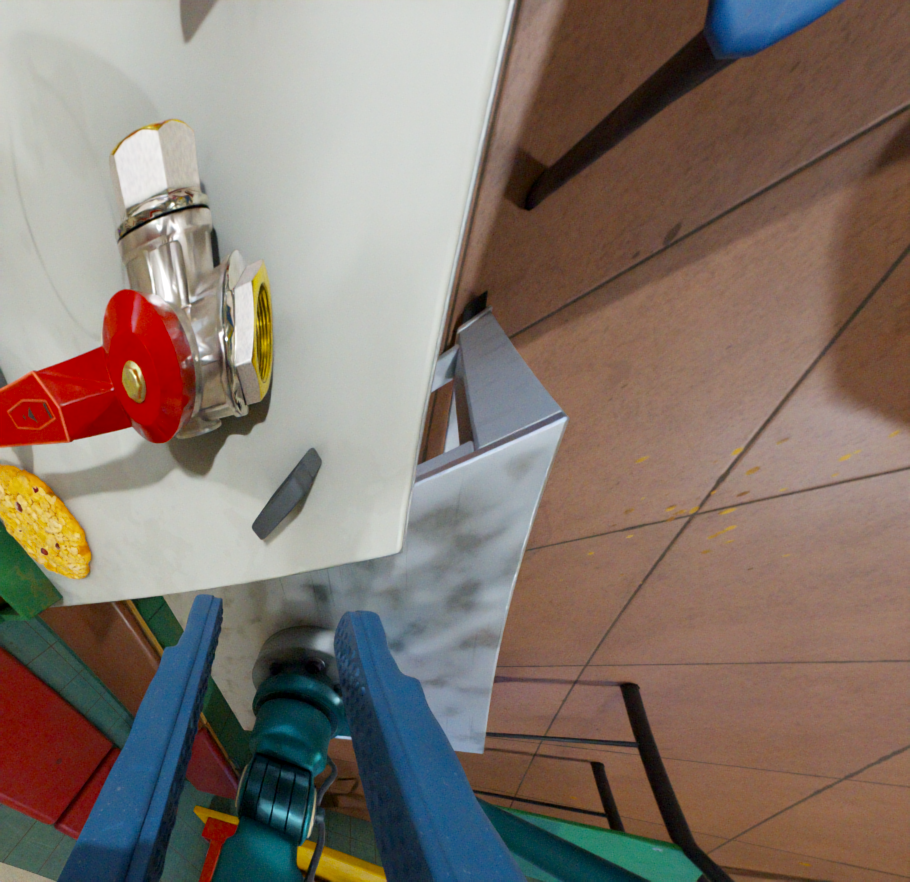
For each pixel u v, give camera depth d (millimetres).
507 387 305
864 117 537
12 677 1011
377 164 157
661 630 895
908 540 734
